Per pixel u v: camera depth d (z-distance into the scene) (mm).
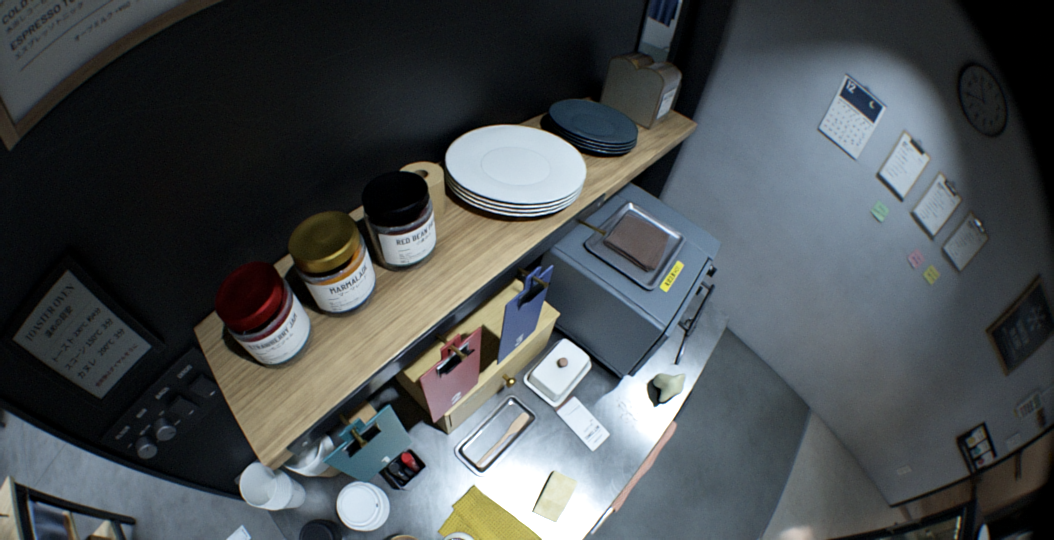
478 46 392
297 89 283
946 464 726
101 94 139
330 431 736
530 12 393
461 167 448
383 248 367
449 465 707
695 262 676
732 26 862
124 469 1428
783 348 1640
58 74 89
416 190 339
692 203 1639
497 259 407
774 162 1138
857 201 885
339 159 383
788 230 1271
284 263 408
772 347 1705
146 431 367
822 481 1397
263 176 324
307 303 378
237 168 294
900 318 902
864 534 655
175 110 205
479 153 473
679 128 606
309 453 650
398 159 449
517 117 555
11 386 166
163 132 209
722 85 1098
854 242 991
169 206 259
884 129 598
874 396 1181
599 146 504
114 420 318
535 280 405
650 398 773
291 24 226
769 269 1477
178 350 363
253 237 363
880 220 820
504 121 541
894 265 843
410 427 745
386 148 422
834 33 531
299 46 249
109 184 194
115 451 338
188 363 378
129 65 143
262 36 216
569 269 676
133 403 331
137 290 276
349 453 333
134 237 244
